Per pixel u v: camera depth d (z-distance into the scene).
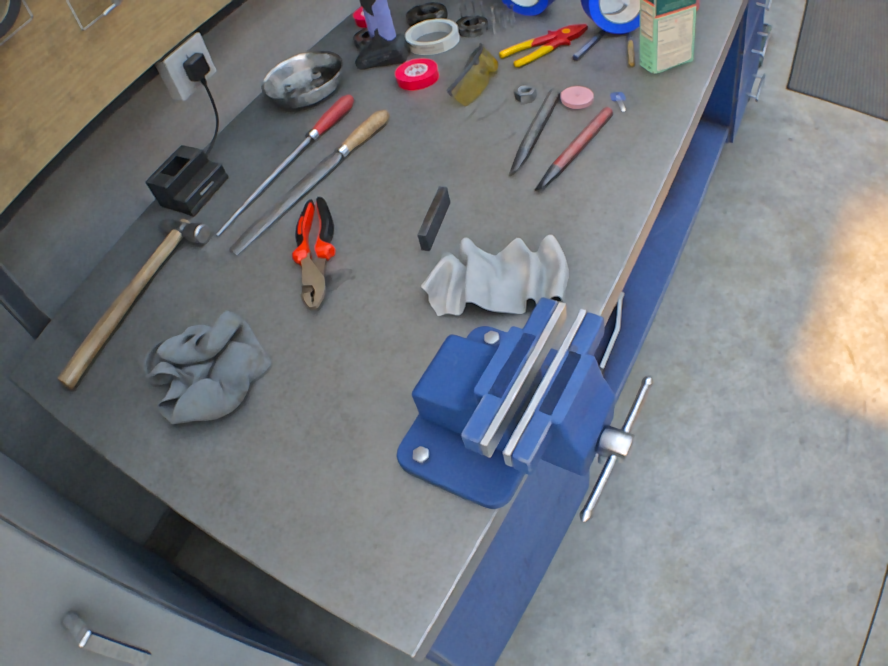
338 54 1.196
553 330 0.615
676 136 0.911
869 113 2.073
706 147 1.821
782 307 1.696
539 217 0.861
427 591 0.616
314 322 0.827
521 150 0.918
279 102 1.083
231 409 0.752
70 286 1.102
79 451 1.229
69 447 1.202
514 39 1.123
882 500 1.343
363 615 0.612
